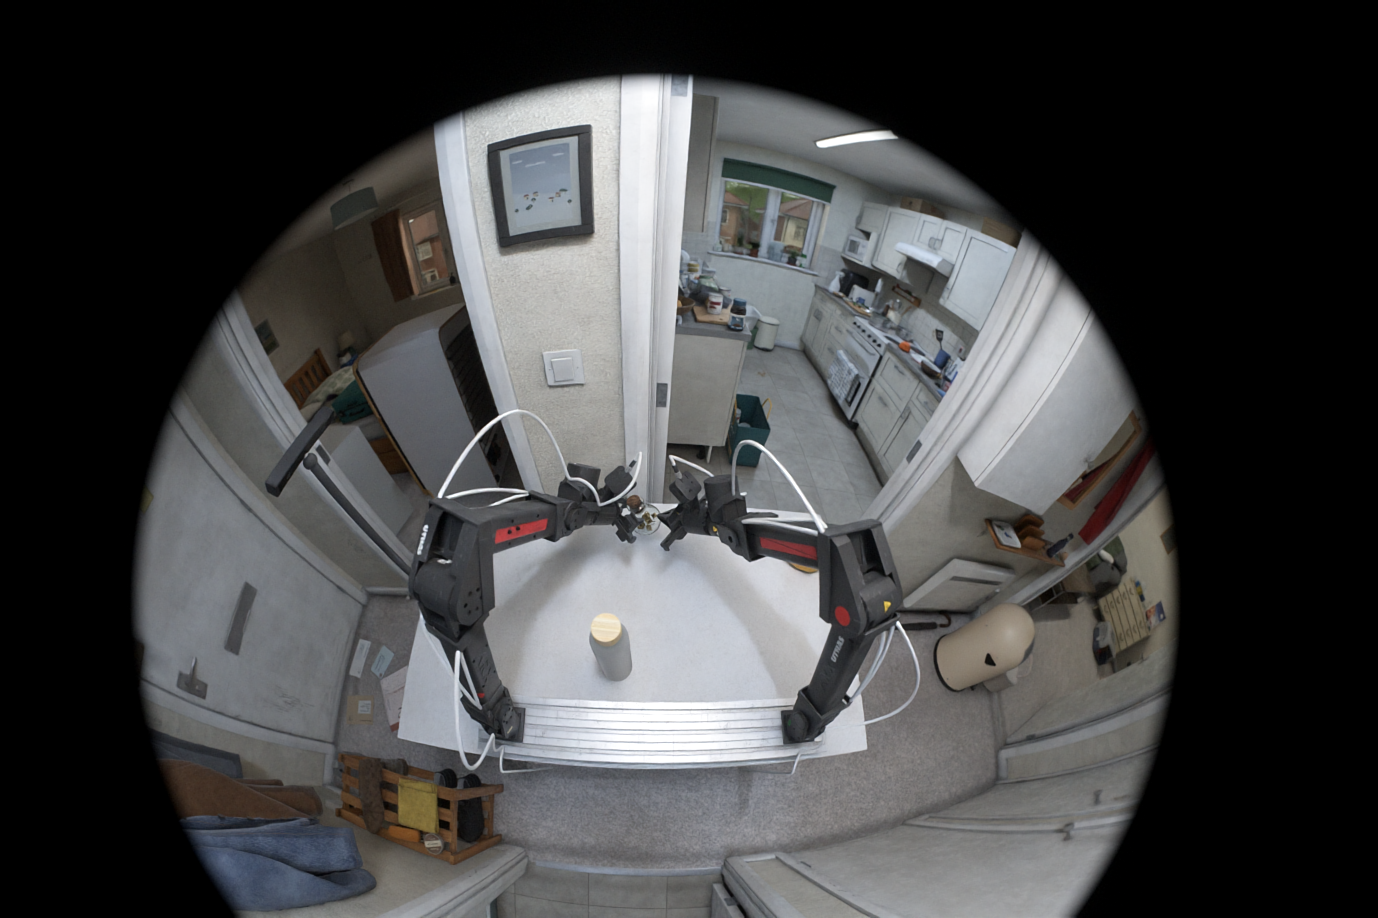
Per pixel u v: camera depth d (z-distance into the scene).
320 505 0.914
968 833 0.740
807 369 2.907
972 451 0.621
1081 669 1.497
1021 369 0.359
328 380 1.891
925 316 1.584
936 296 1.355
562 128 0.135
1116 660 1.427
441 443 1.548
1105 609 1.573
